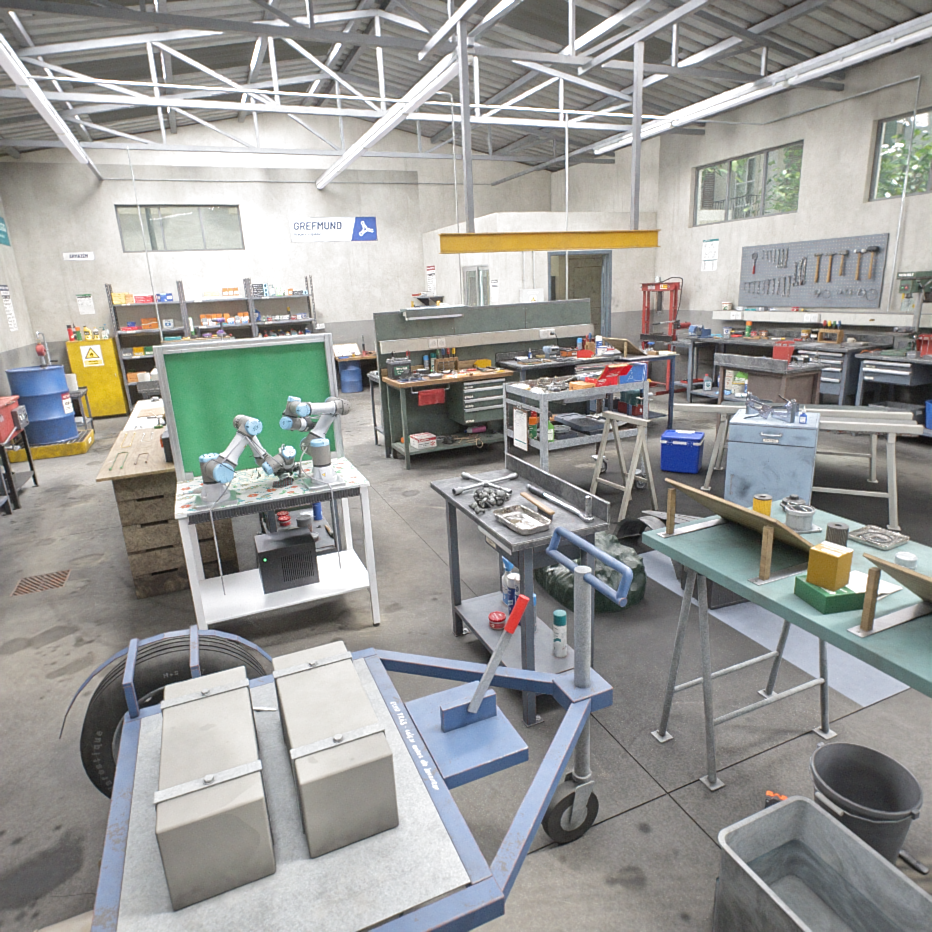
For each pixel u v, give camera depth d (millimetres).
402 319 6263
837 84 6558
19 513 5379
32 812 2189
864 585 1725
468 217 4571
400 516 4847
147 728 1754
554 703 2614
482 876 1270
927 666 1395
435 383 5926
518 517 2453
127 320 9734
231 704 1523
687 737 2384
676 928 1691
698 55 6703
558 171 11672
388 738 1667
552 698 2646
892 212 6342
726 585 1863
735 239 8185
